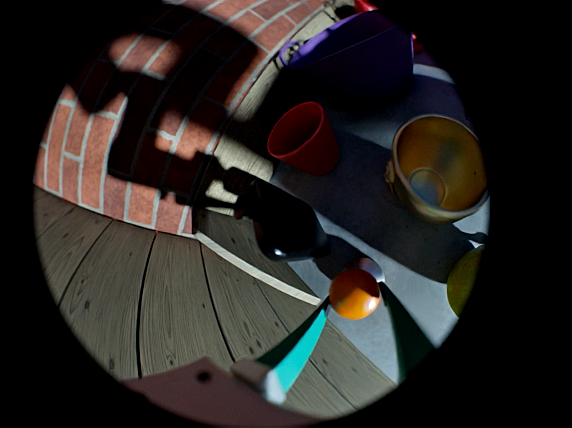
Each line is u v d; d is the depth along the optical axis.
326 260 0.162
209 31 0.110
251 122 0.241
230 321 0.152
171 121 0.187
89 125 0.083
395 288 0.077
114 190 0.169
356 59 0.069
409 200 0.062
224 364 0.080
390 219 0.108
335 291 0.081
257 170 0.296
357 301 0.062
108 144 0.130
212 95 0.202
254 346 0.121
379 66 0.062
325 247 0.140
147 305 0.103
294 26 0.155
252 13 0.103
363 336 0.076
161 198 0.238
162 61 0.112
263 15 0.114
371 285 0.063
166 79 0.139
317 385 0.059
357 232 0.139
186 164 0.240
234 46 0.156
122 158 0.160
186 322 0.116
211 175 0.249
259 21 0.126
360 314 0.058
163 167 0.217
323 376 0.076
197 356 0.077
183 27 0.079
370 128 0.144
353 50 0.059
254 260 0.179
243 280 0.261
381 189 0.124
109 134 0.123
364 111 0.154
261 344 0.127
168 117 0.181
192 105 0.193
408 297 0.060
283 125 0.200
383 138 0.126
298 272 0.191
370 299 0.058
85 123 0.074
